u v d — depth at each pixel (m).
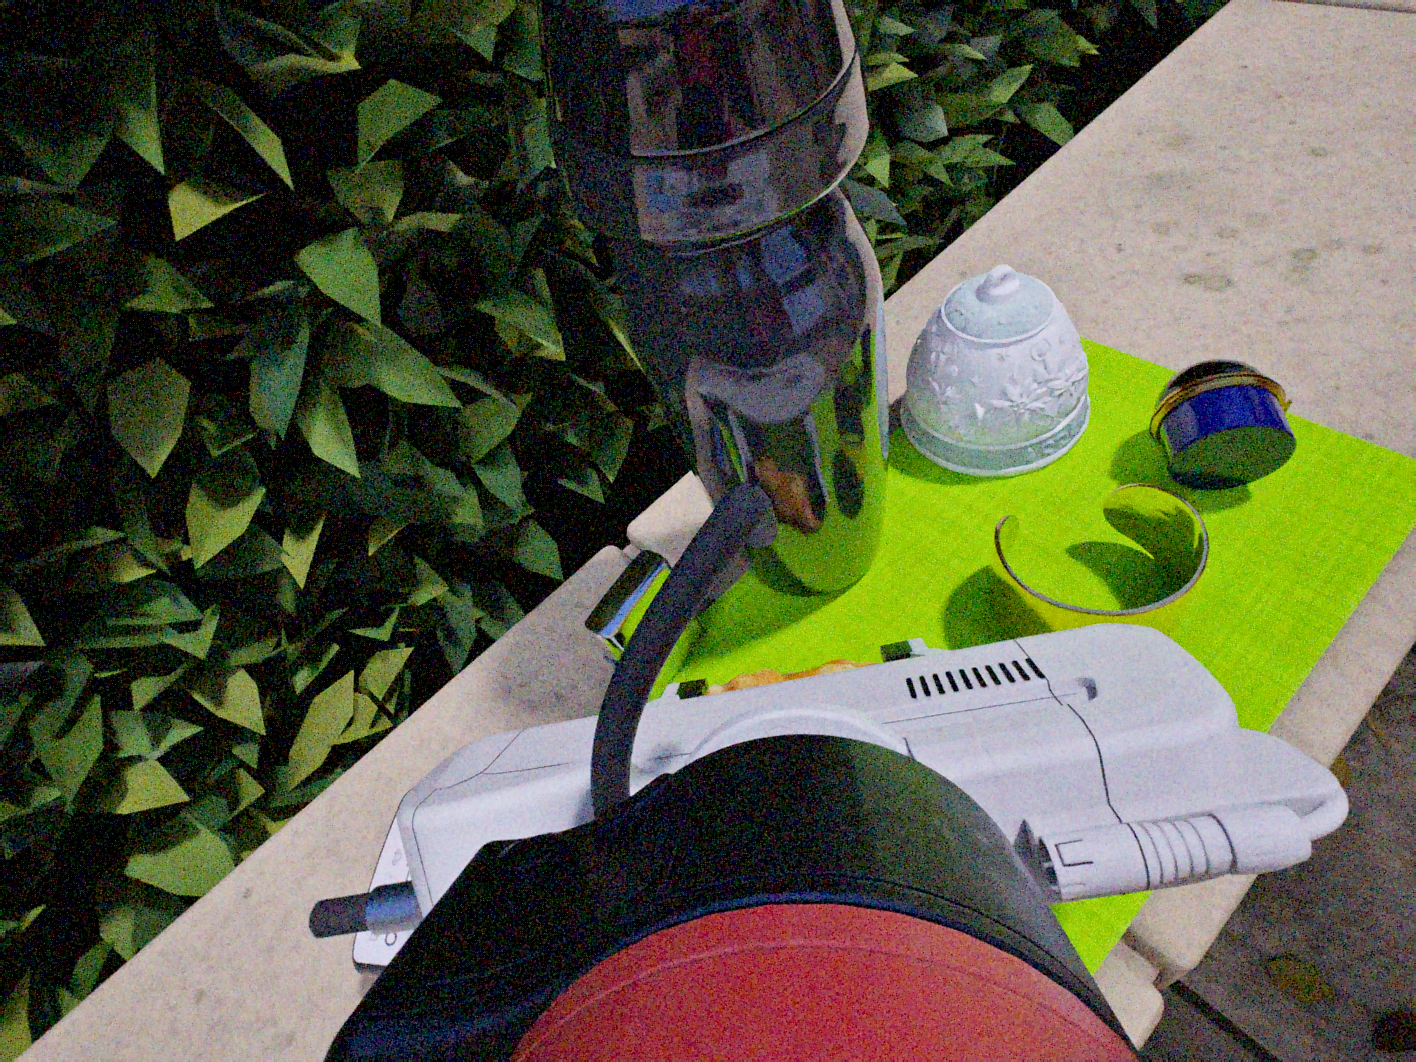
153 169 0.353
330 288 0.395
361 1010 0.103
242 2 0.405
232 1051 0.271
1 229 0.341
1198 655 0.270
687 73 0.155
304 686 0.510
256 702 0.471
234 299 0.392
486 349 0.664
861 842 0.101
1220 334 0.356
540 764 0.211
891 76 0.571
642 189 0.175
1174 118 0.459
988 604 0.299
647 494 0.894
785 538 0.276
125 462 0.432
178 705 0.470
